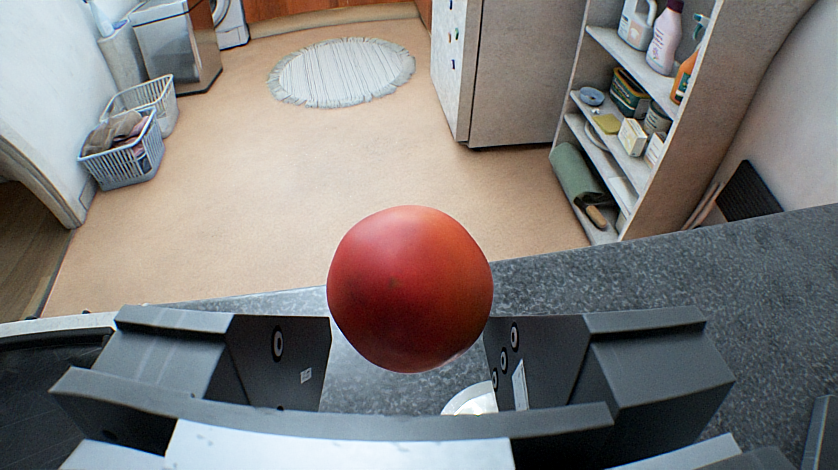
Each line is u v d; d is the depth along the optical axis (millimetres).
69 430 218
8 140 1081
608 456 58
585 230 1526
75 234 1442
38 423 219
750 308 289
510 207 1594
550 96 1591
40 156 1200
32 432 215
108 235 1447
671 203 1140
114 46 1605
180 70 1941
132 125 1524
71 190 1403
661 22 932
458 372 261
